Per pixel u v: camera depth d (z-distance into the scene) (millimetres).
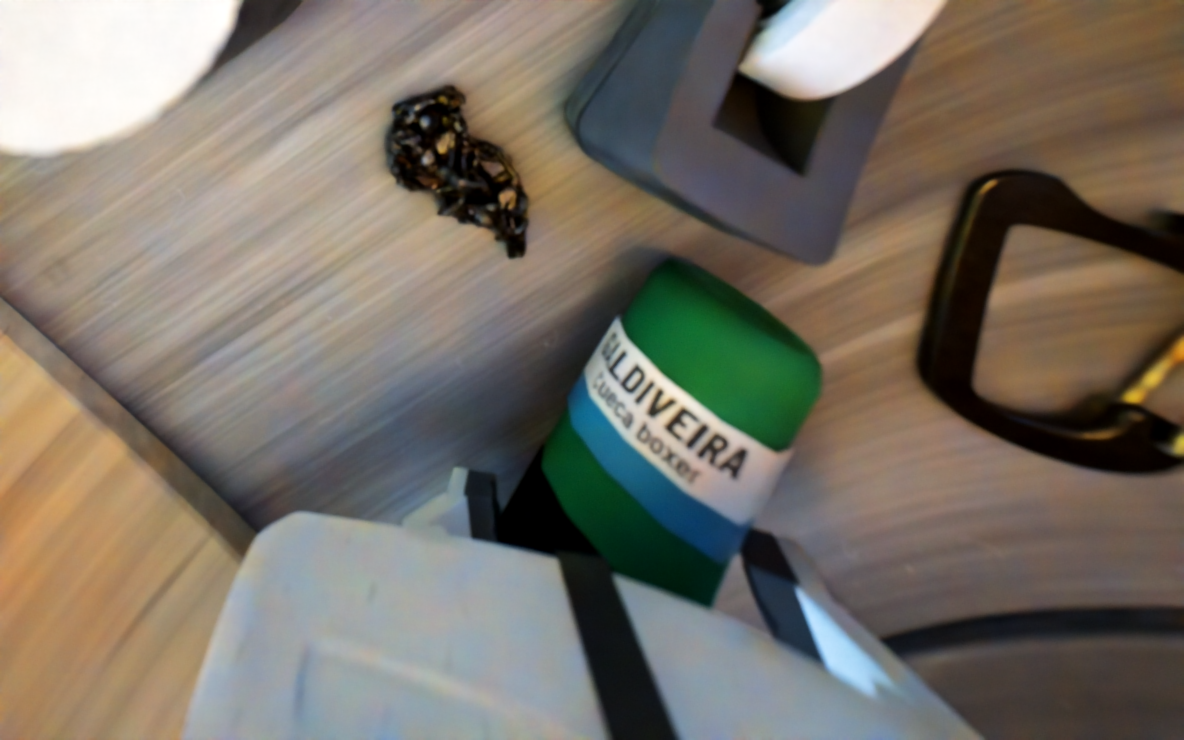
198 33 117
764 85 200
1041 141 232
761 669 176
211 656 179
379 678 173
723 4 190
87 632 258
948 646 249
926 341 239
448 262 251
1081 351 238
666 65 193
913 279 239
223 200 256
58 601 258
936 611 248
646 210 244
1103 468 235
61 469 254
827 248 178
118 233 260
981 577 246
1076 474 241
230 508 264
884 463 245
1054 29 229
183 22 117
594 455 215
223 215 256
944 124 234
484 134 246
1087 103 231
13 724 261
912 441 244
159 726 258
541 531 221
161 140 256
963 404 237
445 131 239
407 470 260
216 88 252
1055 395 239
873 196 237
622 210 244
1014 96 232
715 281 231
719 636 180
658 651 175
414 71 246
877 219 238
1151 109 230
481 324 252
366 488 262
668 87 187
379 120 248
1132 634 245
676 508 203
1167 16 228
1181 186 232
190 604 254
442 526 219
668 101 184
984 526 245
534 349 252
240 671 174
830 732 170
